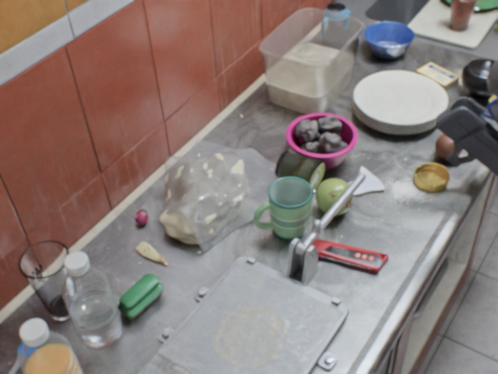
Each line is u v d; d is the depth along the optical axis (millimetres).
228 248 1351
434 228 1362
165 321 1226
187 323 1194
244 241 1363
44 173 1215
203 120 1620
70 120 1222
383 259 1285
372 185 1454
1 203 1151
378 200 1431
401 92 1658
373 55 1857
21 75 1085
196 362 1133
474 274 2386
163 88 1432
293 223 1312
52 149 1210
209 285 1283
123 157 1400
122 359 1170
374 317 1208
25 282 1281
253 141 1603
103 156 1342
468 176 1472
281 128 1635
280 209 1289
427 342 2028
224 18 1535
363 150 1556
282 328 1175
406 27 1851
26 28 1058
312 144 1490
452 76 1719
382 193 1446
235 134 1626
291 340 1156
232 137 1618
